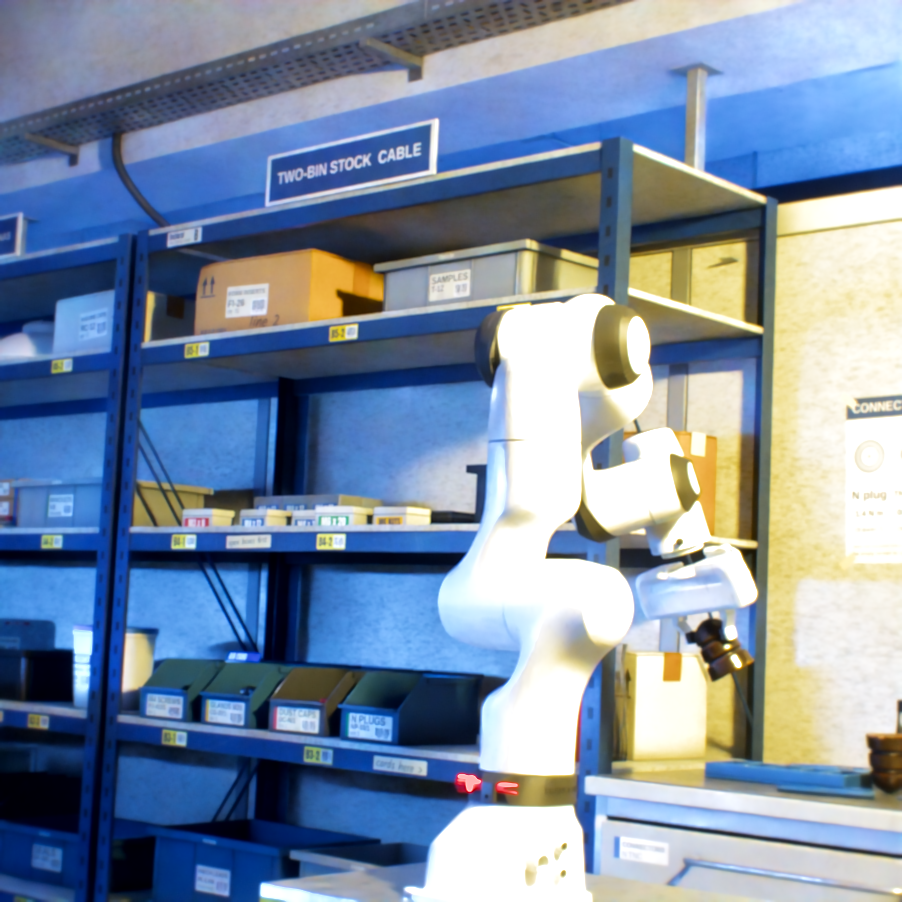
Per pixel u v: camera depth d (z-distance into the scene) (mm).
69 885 3773
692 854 2493
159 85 4316
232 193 4626
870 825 2306
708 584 2457
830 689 3060
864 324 3093
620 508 2377
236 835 3758
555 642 1923
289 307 3461
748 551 3141
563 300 2885
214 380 4109
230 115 4112
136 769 4353
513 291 3073
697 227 3296
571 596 1912
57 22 4658
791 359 3187
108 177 4515
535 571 1962
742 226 3227
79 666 3813
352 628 3886
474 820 1913
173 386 4250
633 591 3373
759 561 3112
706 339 3241
